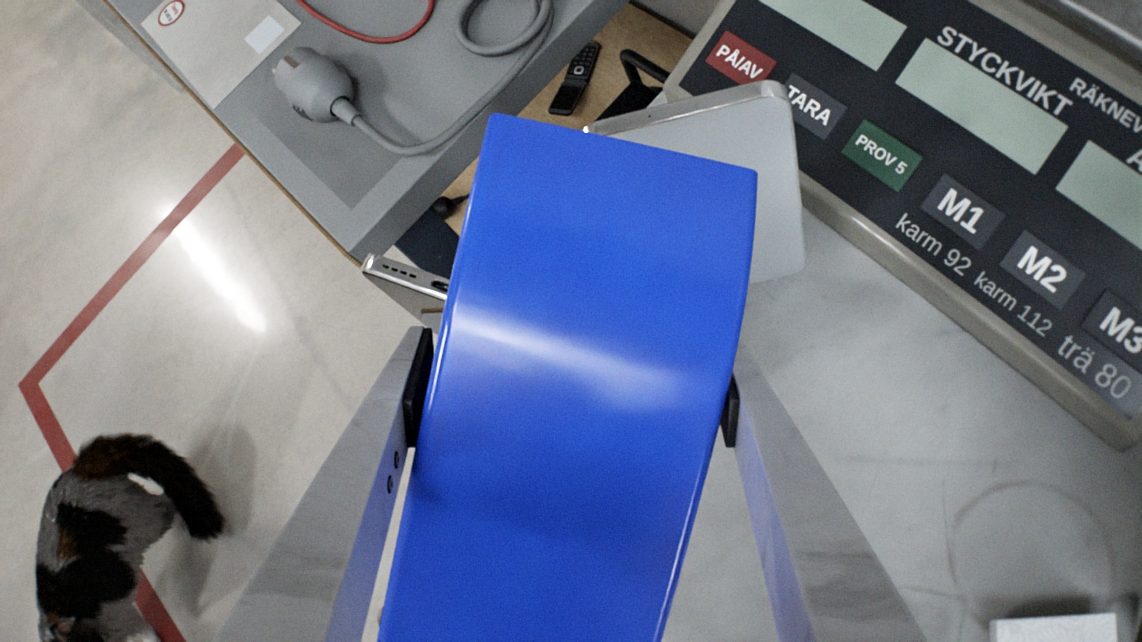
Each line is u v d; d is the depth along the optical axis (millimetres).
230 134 609
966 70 374
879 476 380
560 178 185
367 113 571
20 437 1759
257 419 1575
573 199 183
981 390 379
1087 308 334
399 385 185
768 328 427
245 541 1480
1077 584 330
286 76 561
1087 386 330
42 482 1688
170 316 1746
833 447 393
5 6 2515
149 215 1886
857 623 117
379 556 157
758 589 378
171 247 1822
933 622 346
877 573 126
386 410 176
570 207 183
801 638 122
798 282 431
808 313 423
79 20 2314
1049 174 349
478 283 178
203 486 1555
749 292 438
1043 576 337
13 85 2306
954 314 380
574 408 178
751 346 426
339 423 1516
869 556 130
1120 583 324
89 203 1975
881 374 399
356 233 534
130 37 1834
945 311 386
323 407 1539
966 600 345
